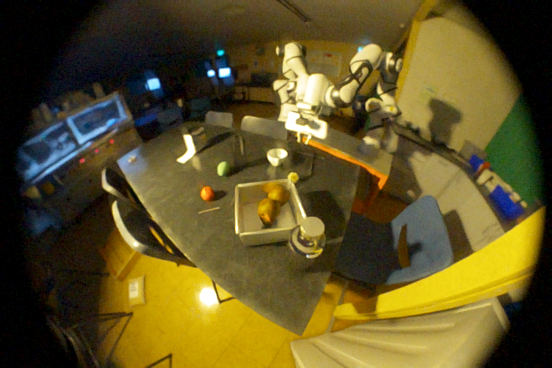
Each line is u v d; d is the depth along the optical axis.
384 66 0.452
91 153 1.088
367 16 1.061
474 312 0.160
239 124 3.255
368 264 0.685
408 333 0.294
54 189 0.706
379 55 0.400
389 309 0.361
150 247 0.354
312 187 0.664
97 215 1.236
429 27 0.618
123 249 1.006
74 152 0.840
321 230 0.283
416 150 1.169
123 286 0.772
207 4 0.950
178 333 0.650
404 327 0.361
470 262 0.160
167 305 0.775
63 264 0.661
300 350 0.493
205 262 0.407
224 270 0.396
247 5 1.133
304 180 0.696
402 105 1.410
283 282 0.382
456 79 0.780
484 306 0.147
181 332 0.661
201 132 0.829
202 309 0.811
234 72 4.580
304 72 0.744
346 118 3.999
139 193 0.598
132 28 0.867
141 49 1.724
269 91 4.631
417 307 0.265
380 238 0.789
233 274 0.390
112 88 2.897
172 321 0.700
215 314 0.801
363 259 0.708
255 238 0.425
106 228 1.132
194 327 0.707
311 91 0.509
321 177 0.718
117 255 0.949
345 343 0.450
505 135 0.584
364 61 0.410
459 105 0.918
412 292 0.305
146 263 0.974
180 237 0.458
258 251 0.448
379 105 0.703
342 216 0.553
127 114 1.368
